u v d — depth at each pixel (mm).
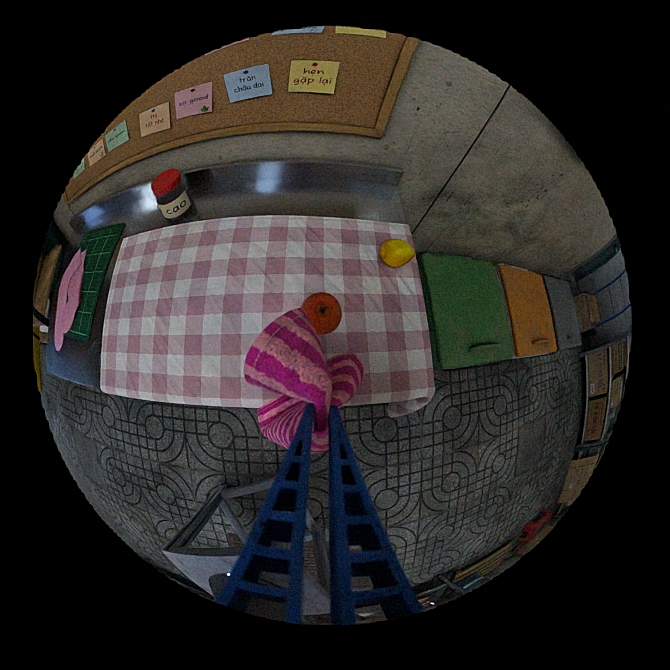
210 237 426
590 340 1558
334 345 404
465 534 1001
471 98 239
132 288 378
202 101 239
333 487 70
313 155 442
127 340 353
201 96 225
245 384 370
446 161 437
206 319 387
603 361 1109
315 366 130
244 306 401
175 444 983
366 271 446
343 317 418
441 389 1237
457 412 1215
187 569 273
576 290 1732
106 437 887
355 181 507
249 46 128
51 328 304
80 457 745
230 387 365
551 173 346
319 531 850
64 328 316
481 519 1039
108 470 817
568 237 606
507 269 789
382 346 414
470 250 829
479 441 1184
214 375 366
